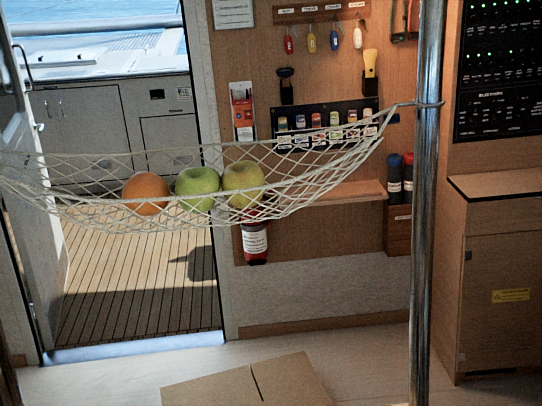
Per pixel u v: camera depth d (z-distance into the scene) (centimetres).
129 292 345.7
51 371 288.8
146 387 272.9
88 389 275.1
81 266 377.9
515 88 229.5
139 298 339.1
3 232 265.6
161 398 250.8
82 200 80.4
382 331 297.3
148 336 307.1
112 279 360.5
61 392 275.0
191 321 315.1
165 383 274.2
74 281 361.8
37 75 456.0
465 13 216.4
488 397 253.9
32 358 292.5
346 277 290.5
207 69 243.9
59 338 311.1
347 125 93.7
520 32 221.1
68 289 354.0
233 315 293.7
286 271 286.2
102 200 80.1
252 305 292.3
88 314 328.7
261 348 291.5
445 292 257.3
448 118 233.0
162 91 454.6
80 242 408.3
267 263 283.5
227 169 89.3
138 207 80.3
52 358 296.8
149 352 295.1
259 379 256.4
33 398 273.3
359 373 271.0
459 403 251.6
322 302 295.2
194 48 239.7
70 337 311.0
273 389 250.4
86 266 377.4
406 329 297.6
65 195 80.6
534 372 264.8
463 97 229.0
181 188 87.3
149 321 318.1
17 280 275.9
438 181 251.4
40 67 481.9
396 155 260.5
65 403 268.4
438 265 262.7
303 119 250.4
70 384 279.3
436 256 264.1
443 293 260.1
